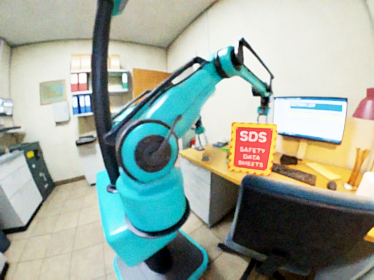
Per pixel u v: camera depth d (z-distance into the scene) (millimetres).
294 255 213
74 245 608
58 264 385
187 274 442
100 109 255
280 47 692
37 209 787
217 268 598
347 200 125
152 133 167
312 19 397
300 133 658
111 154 294
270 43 745
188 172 1055
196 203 1045
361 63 258
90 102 1502
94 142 1500
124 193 170
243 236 328
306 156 729
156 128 172
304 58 576
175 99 201
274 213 233
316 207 161
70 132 1522
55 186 1393
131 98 2105
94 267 495
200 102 243
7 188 402
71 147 1567
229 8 898
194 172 969
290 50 638
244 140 610
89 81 1554
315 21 388
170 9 1124
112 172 302
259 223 270
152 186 186
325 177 454
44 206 902
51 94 1181
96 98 244
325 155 600
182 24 1484
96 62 218
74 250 564
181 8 1121
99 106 252
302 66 610
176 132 213
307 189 195
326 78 495
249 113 1120
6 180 411
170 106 197
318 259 159
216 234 901
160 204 177
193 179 1004
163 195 178
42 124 1172
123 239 177
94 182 1581
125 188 176
